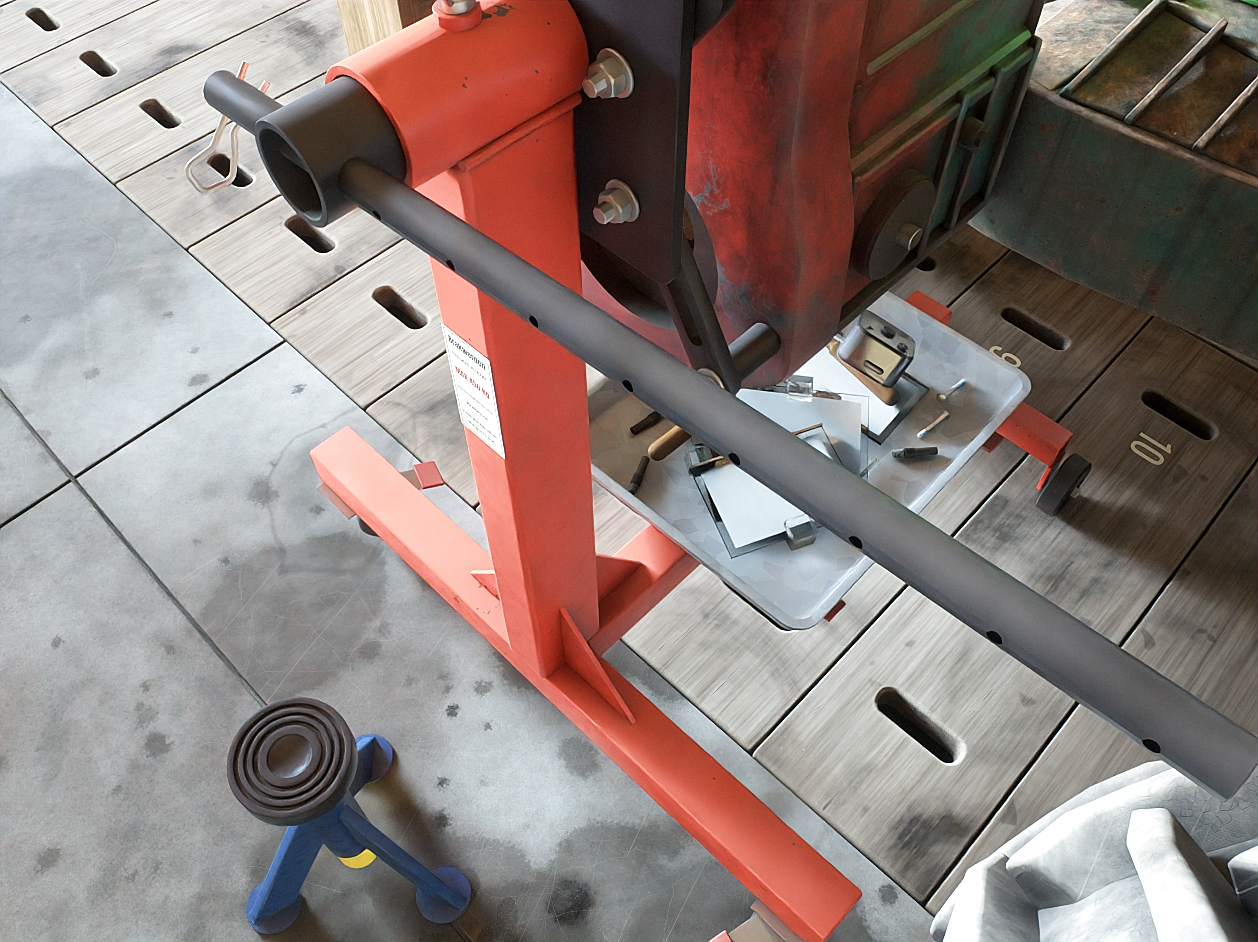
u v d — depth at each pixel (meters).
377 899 1.132
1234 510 1.431
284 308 1.663
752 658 1.303
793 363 0.726
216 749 1.232
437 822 1.182
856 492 0.357
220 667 1.295
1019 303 1.667
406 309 1.699
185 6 2.198
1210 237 0.796
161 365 1.591
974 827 1.178
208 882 1.141
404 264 1.721
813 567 1.161
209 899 1.131
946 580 0.337
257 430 1.516
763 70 0.576
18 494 1.450
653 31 0.520
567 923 1.118
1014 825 1.179
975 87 0.738
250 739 0.924
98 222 1.787
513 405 0.732
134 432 1.514
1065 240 0.880
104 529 1.415
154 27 2.151
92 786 1.204
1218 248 0.798
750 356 0.700
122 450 1.495
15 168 1.878
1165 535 1.408
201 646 1.312
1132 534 1.409
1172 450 1.493
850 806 1.193
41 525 1.419
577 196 0.646
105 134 1.936
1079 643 0.317
